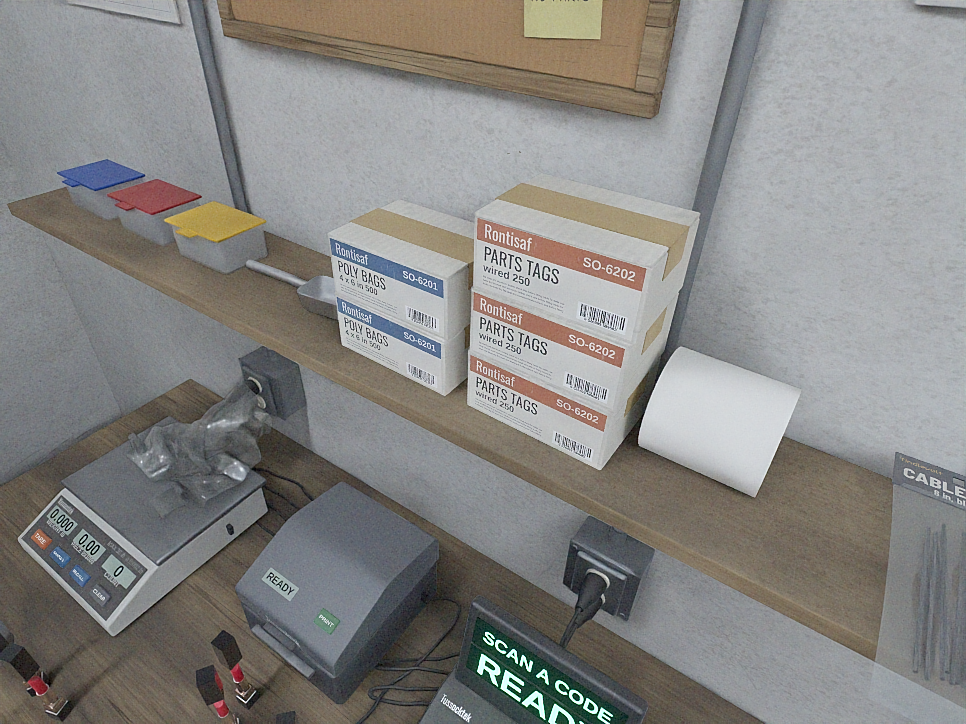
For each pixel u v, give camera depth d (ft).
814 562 1.568
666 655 3.059
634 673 3.023
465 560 3.514
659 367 2.133
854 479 1.802
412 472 3.588
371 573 2.815
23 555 3.459
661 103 1.776
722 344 2.043
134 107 3.365
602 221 1.559
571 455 1.836
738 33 1.517
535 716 2.552
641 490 1.745
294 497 3.846
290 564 2.903
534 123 2.038
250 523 3.627
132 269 2.702
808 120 1.589
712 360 1.738
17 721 2.772
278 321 2.383
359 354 2.226
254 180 3.070
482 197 2.311
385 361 2.148
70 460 4.042
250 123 2.870
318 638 2.682
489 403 1.941
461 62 1.985
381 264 1.904
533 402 1.819
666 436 1.699
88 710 2.817
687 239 1.590
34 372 5.453
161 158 3.464
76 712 2.809
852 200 1.621
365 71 2.333
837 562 1.570
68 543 3.323
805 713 2.692
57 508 3.462
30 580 3.336
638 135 1.860
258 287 2.585
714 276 1.942
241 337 3.979
